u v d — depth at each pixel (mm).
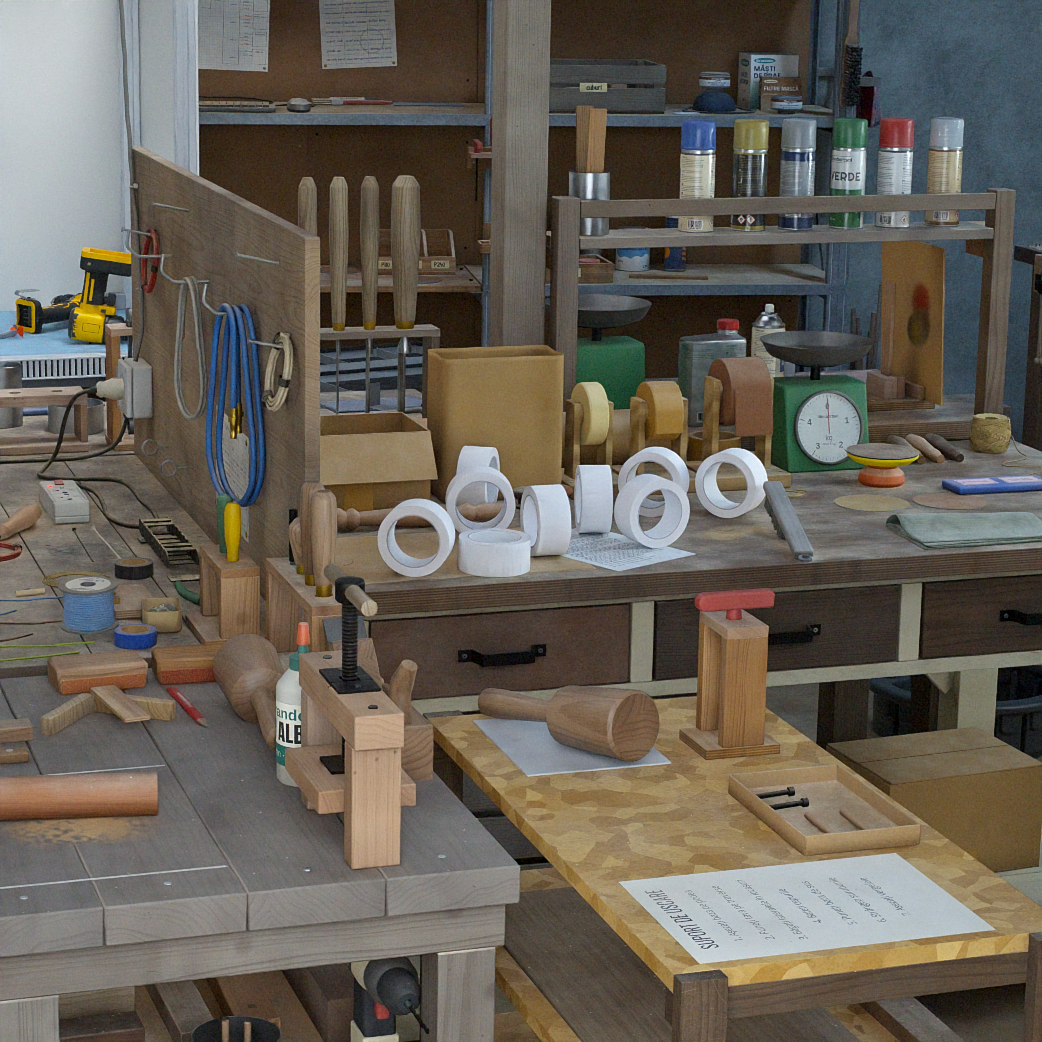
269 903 2529
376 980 2733
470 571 3876
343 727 2581
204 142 7386
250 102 7062
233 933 2540
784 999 2388
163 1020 3087
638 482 4043
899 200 4816
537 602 3861
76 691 3132
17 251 6023
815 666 4078
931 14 7628
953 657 4155
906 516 4184
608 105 7157
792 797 2807
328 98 7336
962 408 5073
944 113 7700
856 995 2411
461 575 3873
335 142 7438
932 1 7620
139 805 2701
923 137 7708
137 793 2699
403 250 4654
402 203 4636
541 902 3033
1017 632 4178
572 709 2913
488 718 3069
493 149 4649
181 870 2574
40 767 2870
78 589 3383
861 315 7804
